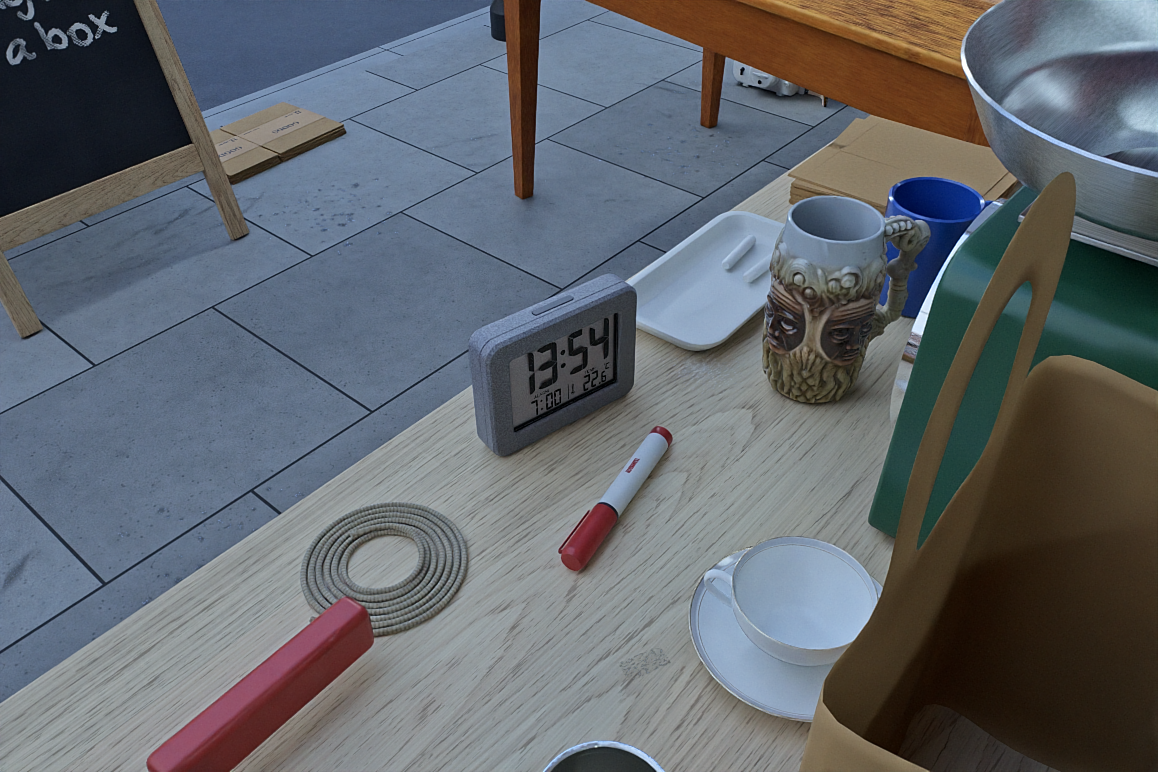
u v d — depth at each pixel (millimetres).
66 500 1861
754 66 1859
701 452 704
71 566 1734
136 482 1896
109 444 1982
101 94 2298
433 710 545
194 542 1773
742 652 563
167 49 2379
